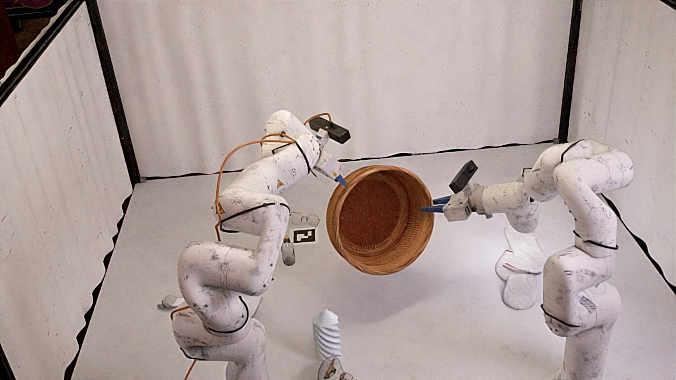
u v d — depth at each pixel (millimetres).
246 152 2728
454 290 2072
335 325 1806
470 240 2275
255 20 2448
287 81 2586
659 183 2071
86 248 2126
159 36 2461
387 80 2613
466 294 2054
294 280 2157
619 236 2244
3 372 1472
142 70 2513
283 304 2066
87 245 2130
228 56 2518
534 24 2536
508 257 2175
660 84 1987
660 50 1965
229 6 2421
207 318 1346
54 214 1911
